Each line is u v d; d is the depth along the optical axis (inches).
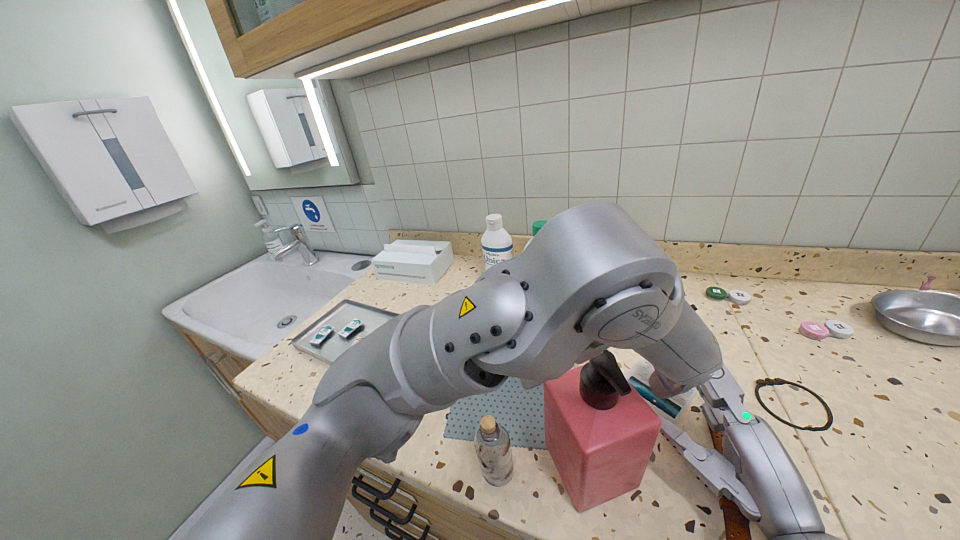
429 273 26.64
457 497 11.72
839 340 15.10
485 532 15.14
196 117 36.83
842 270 18.57
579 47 19.16
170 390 35.34
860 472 9.86
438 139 26.67
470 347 5.07
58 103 23.05
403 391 5.94
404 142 28.29
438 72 23.72
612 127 20.66
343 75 25.06
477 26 16.97
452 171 27.70
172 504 35.04
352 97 28.19
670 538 9.48
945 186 14.76
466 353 5.13
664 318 4.62
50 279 25.69
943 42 12.51
